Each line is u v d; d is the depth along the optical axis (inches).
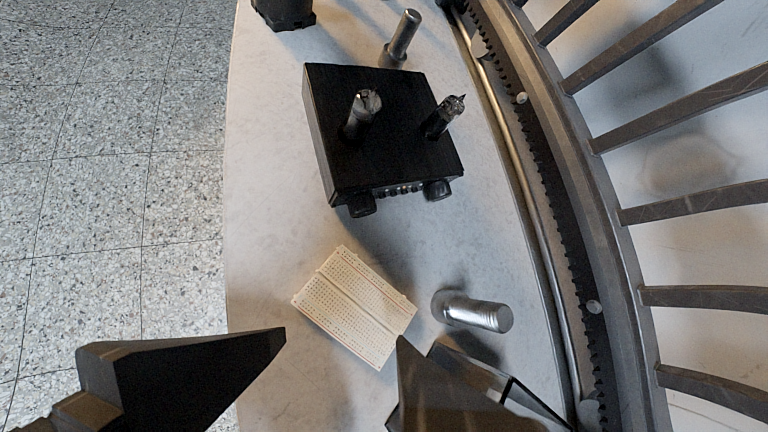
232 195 6.09
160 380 2.45
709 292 4.55
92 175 20.34
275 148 6.90
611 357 6.04
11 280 15.31
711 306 4.50
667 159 9.85
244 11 7.92
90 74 22.24
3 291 14.92
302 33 8.60
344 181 5.72
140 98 24.10
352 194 6.08
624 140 6.41
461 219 8.79
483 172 10.04
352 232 7.06
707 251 8.45
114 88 23.12
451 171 7.16
